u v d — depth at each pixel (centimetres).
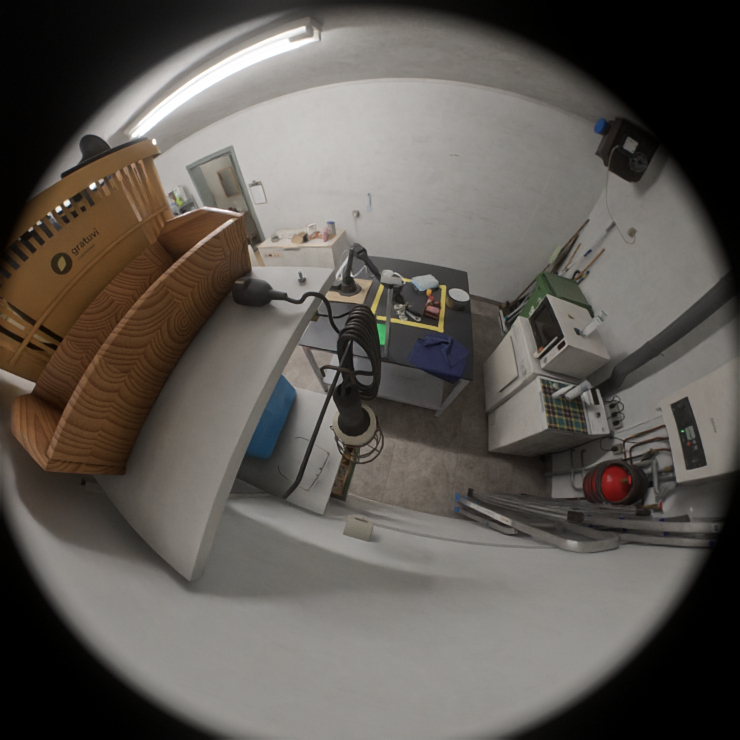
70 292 13.1
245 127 122.5
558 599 16.8
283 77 58.3
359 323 22.4
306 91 91.5
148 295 12.8
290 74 56.1
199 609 8.5
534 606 16.3
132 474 13.8
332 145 144.0
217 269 20.7
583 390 96.4
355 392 24.4
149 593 7.0
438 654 9.7
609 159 46.8
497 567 34.9
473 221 184.3
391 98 93.7
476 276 245.8
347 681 6.4
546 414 107.2
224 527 25.0
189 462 14.7
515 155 107.3
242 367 19.2
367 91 90.3
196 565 10.8
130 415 14.2
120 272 18.5
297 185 191.0
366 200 197.5
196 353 20.6
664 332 53.0
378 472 176.8
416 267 184.3
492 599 19.9
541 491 154.5
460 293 150.0
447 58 38.2
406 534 61.3
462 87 70.6
